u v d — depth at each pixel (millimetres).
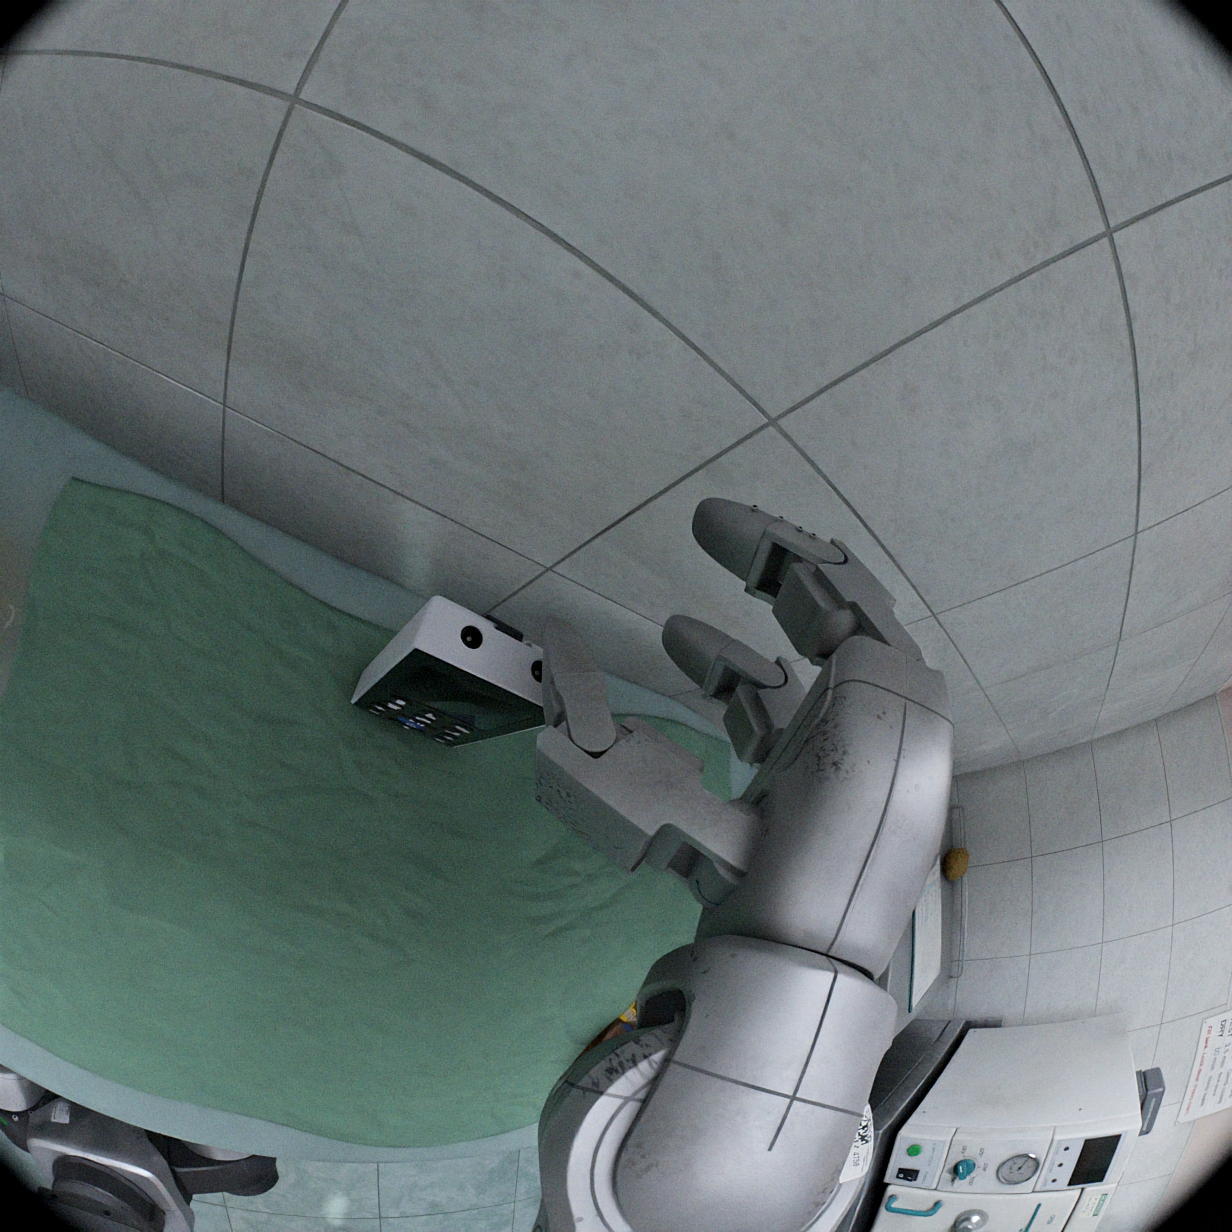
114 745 131
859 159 97
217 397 203
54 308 112
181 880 132
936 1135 273
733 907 81
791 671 183
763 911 73
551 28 70
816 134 94
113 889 105
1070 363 133
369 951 178
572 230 138
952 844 881
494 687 155
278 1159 348
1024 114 56
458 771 249
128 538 159
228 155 88
